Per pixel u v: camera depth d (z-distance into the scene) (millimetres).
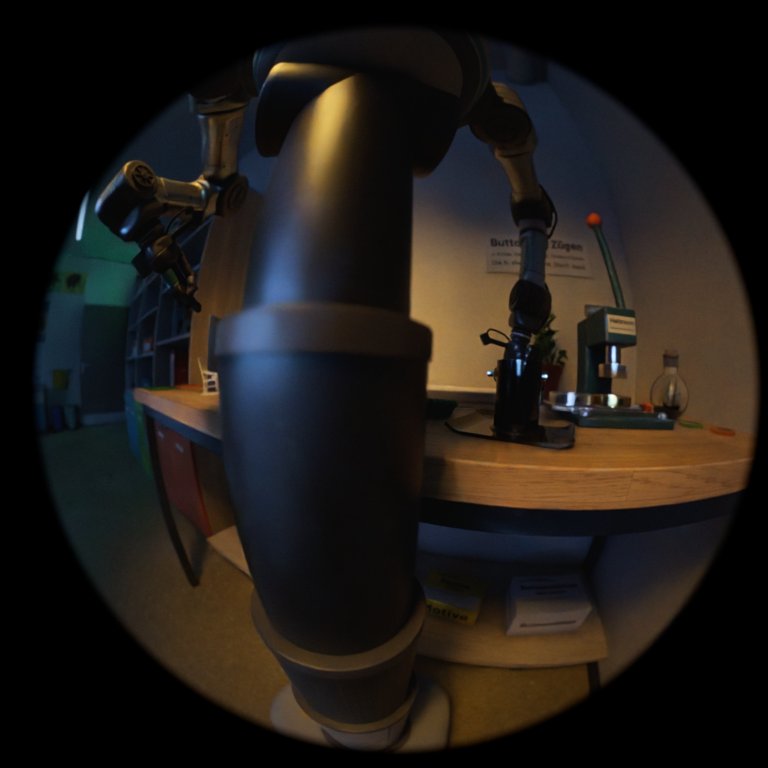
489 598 632
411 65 85
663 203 290
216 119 134
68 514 485
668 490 123
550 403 372
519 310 377
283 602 87
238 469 86
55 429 1291
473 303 846
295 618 87
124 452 1722
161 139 722
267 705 246
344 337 80
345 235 88
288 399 79
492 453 210
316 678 81
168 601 495
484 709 281
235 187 270
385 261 99
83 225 962
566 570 684
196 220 177
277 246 86
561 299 730
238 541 837
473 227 822
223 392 89
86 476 969
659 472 129
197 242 1038
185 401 406
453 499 199
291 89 71
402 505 104
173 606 485
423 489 208
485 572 773
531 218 376
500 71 606
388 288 102
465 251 841
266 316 76
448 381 894
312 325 77
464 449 224
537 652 361
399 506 102
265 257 89
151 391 523
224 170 228
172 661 235
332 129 80
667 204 275
